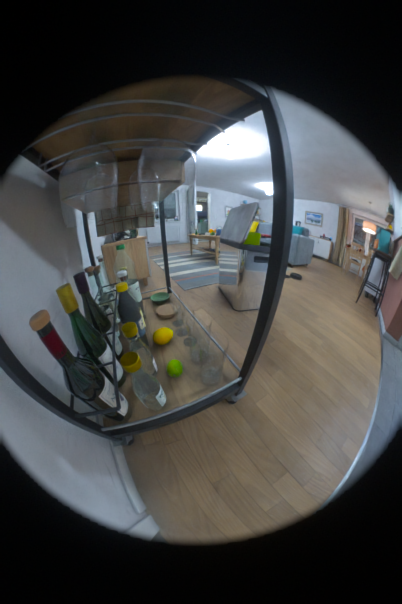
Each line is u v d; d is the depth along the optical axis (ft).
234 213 2.748
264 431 1.040
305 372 1.586
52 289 0.822
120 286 1.067
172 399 1.000
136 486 0.514
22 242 0.368
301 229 6.442
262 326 0.710
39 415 0.276
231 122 0.289
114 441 0.744
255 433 1.043
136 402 0.951
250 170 7.449
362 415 0.598
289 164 0.271
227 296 3.461
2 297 0.237
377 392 0.678
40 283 0.639
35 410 0.268
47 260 0.737
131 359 0.644
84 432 0.573
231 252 2.811
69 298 0.616
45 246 0.682
